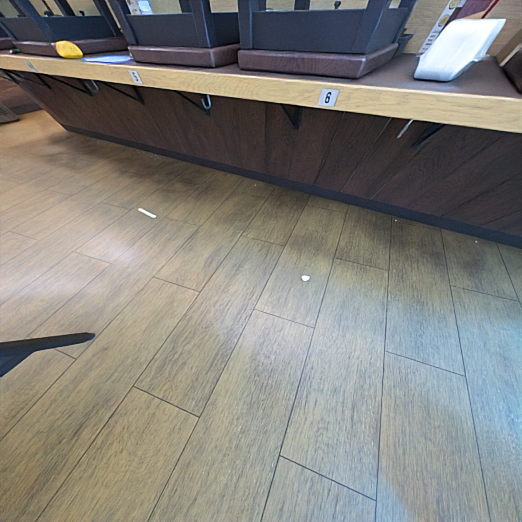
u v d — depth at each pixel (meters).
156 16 0.376
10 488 0.469
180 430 0.530
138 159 1.532
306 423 0.535
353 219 1.056
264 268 0.862
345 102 0.326
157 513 0.442
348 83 0.310
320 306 0.747
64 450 0.508
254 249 0.932
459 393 0.572
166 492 0.461
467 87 0.284
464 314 0.719
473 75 0.334
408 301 0.755
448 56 0.275
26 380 0.608
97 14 0.780
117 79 0.498
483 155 0.648
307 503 0.448
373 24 0.266
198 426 0.534
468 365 0.616
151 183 1.311
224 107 0.913
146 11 0.506
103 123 1.511
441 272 0.835
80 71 0.530
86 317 0.733
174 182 1.314
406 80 0.317
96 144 1.723
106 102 1.261
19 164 1.508
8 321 0.727
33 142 1.771
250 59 0.366
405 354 0.639
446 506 0.442
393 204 0.997
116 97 1.176
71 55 0.533
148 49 0.431
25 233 1.023
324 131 0.809
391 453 0.497
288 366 0.622
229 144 1.120
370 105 0.314
